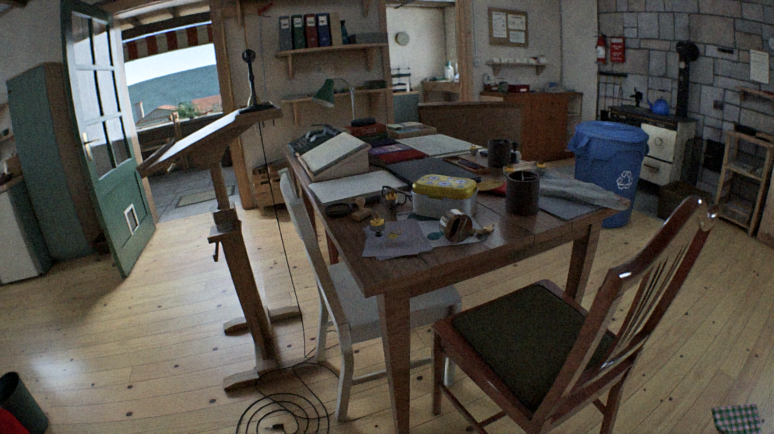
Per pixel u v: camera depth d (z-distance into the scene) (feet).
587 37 11.414
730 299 4.334
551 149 12.619
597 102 11.995
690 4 6.877
